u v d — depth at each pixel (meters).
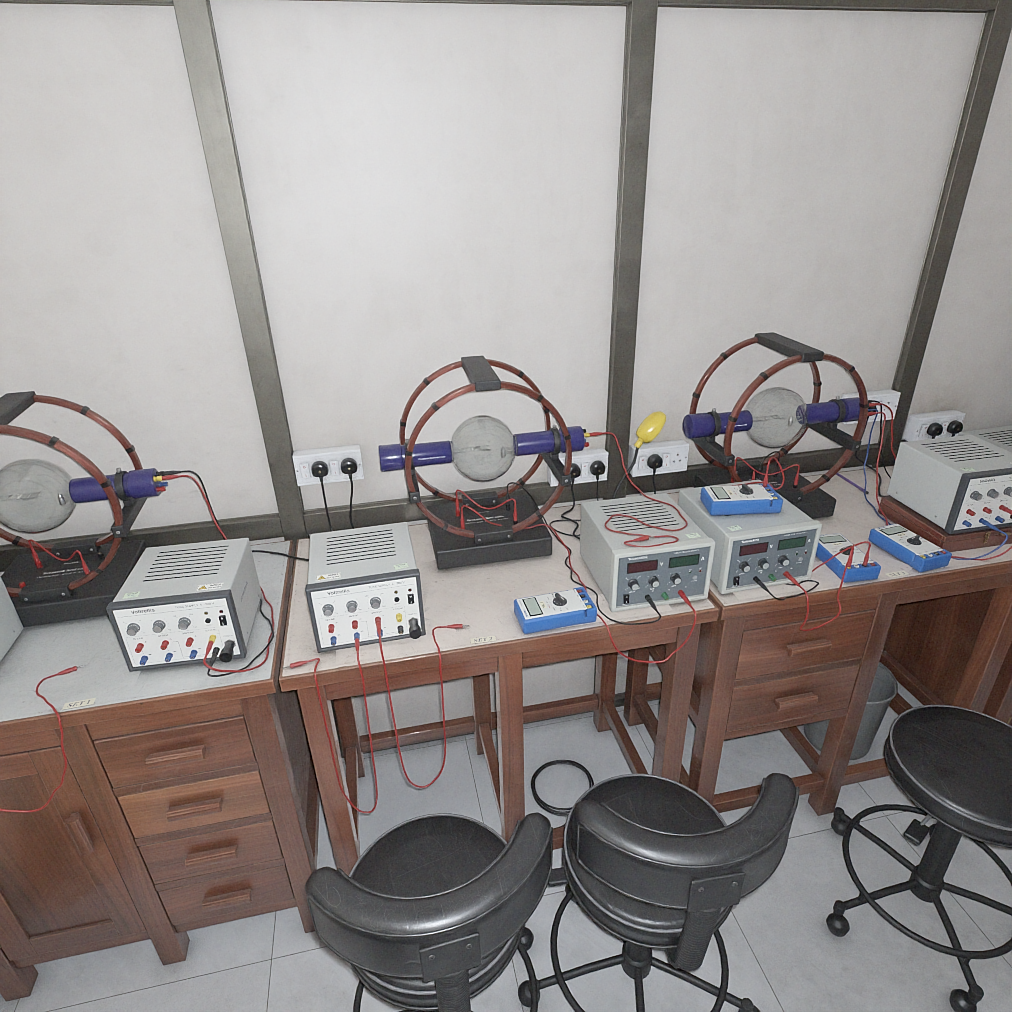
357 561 1.416
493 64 1.479
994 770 1.496
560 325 1.779
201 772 1.438
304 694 1.399
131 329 1.560
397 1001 1.189
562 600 1.463
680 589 1.512
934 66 1.688
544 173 1.602
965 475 1.607
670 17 1.513
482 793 2.124
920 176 1.810
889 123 1.727
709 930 1.126
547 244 1.678
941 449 1.751
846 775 1.980
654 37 1.501
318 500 1.854
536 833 1.084
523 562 1.706
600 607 1.527
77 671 1.373
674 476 2.044
